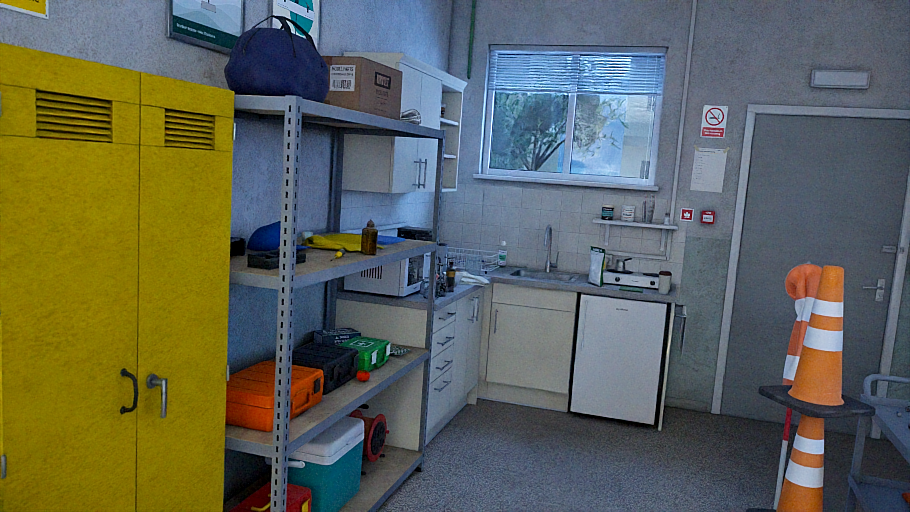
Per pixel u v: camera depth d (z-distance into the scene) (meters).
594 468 4.043
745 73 4.879
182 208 1.992
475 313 4.741
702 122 4.990
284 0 3.224
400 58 3.708
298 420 2.625
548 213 5.383
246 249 2.917
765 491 3.890
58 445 1.662
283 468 2.385
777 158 4.876
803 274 2.777
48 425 1.628
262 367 2.812
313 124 3.550
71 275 1.647
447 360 4.231
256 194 3.178
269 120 3.172
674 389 5.240
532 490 3.708
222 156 2.141
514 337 4.962
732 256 5.012
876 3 4.606
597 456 4.220
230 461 3.200
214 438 2.251
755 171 4.926
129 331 1.844
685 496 3.760
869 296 4.795
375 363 3.352
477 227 5.561
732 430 4.830
